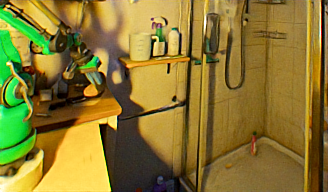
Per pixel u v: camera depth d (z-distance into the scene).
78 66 0.642
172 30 1.279
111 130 0.781
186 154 1.332
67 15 1.008
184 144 1.326
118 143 1.125
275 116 1.781
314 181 0.669
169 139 1.307
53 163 0.483
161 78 1.290
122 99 1.147
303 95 1.598
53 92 0.879
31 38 0.459
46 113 0.721
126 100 1.159
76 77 1.021
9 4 0.394
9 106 0.397
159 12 1.298
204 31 1.152
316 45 0.702
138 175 1.183
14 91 0.398
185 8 1.402
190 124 1.393
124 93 1.155
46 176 0.442
